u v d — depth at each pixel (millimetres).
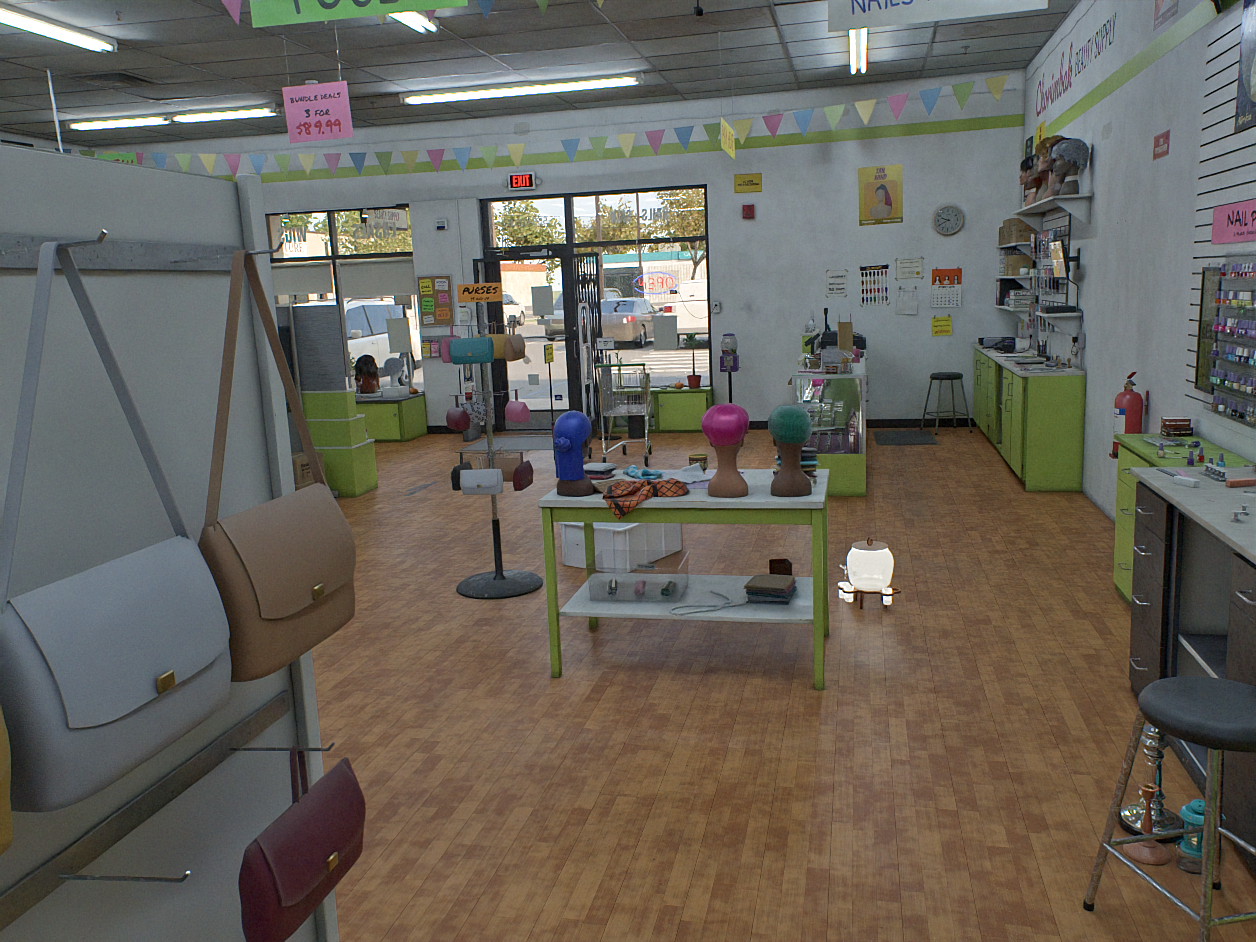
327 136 6853
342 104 6798
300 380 8483
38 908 1020
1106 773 3385
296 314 8381
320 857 1279
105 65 8412
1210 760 2311
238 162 11344
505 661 4615
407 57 8419
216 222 1293
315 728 1485
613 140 11171
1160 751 2999
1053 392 7478
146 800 1158
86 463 1077
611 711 4022
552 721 3955
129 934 1143
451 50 8251
